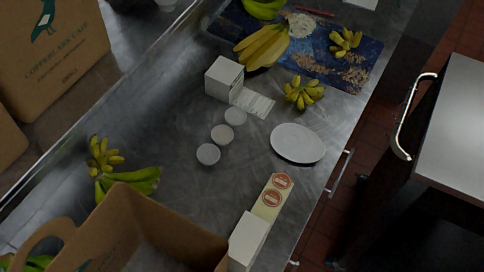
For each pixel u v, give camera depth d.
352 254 1.635
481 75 1.274
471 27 2.803
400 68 2.196
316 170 1.114
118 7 1.036
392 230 1.835
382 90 2.370
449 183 1.063
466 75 1.271
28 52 0.745
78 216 1.016
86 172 1.083
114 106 1.118
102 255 0.815
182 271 0.953
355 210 2.034
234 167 1.108
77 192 1.051
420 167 1.085
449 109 1.196
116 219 0.797
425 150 1.115
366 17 1.460
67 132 0.830
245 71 1.301
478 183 1.066
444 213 1.156
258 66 1.252
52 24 0.766
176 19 1.022
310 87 1.217
